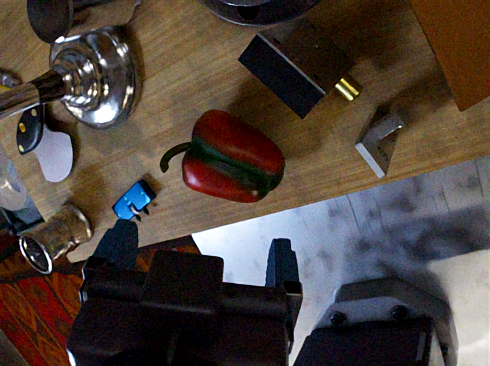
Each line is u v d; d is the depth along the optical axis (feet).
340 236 2.012
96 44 1.358
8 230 2.899
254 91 1.266
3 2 1.545
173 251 0.610
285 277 0.725
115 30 1.342
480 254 1.741
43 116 1.662
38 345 10.317
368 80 1.110
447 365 1.893
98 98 1.420
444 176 1.672
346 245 2.020
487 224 1.672
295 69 0.840
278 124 1.281
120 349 0.525
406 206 1.803
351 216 1.940
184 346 0.541
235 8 1.120
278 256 0.781
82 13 0.983
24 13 1.520
